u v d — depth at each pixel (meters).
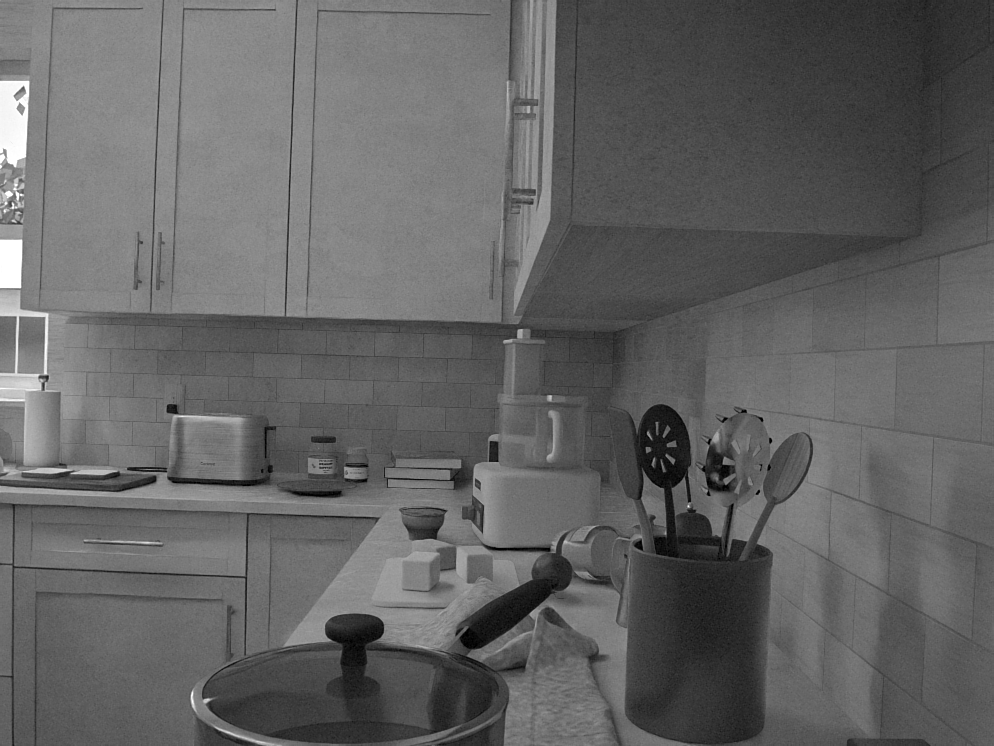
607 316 2.076
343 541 2.264
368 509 2.233
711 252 0.950
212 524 2.258
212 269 2.526
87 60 2.524
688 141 0.786
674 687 0.838
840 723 0.888
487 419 2.848
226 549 2.264
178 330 2.847
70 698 2.266
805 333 1.081
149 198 2.519
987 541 0.663
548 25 1.027
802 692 0.976
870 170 0.786
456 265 2.526
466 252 2.526
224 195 2.525
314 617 1.221
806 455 0.914
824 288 1.021
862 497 0.897
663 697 0.844
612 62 0.786
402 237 2.526
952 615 0.709
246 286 2.526
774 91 0.786
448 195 2.526
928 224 0.772
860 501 0.902
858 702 0.885
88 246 2.526
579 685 0.956
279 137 2.519
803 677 1.026
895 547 0.818
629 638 0.890
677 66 0.786
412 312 2.521
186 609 2.265
